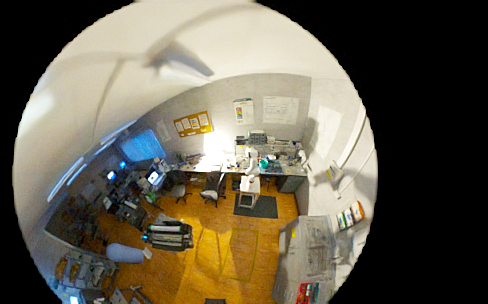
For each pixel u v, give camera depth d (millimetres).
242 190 1601
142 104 1208
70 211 2195
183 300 893
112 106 572
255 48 219
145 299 803
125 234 2490
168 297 961
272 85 892
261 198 2051
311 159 1006
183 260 1608
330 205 467
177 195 2546
